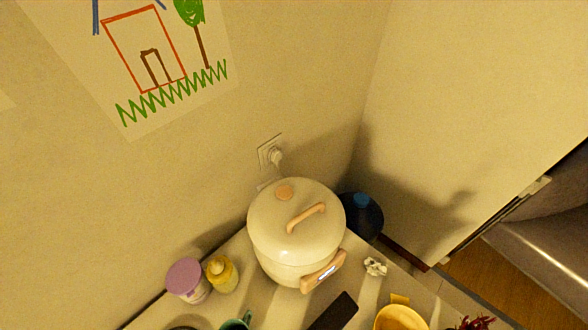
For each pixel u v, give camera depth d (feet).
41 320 1.263
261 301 1.786
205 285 1.709
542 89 1.878
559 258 2.879
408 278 1.881
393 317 1.670
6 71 0.746
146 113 1.124
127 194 1.264
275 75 1.635
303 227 1.475
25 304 1.157
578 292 2.768
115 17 0.870
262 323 1.688
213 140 1.517
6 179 0.875
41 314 1.246
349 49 2.171
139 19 0.925
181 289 1.534
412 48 2.379
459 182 2.798
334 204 1.603
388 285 1.848
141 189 1.311
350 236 2.140
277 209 1.570
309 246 1.402
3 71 0.742
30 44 0.755
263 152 1.937
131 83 1.015
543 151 2.084
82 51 0.851
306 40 1.688
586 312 2.766
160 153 1.286
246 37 1.318
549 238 2.991
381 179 3.686
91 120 0.978
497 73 2.019
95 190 1.131
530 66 1.856
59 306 1.300
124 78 0.987
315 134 2.521
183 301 1.797
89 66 0.886
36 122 0.857
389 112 2.954
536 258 3.025
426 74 2.418
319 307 1.751
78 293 1.348
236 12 1.203
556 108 1.880
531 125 2.046
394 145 3.168
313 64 1.887
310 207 1.462
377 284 1.854
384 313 1.663
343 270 1.933
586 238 2.894
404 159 3.176
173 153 1.346
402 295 1.797
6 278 1.039
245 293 1.827
